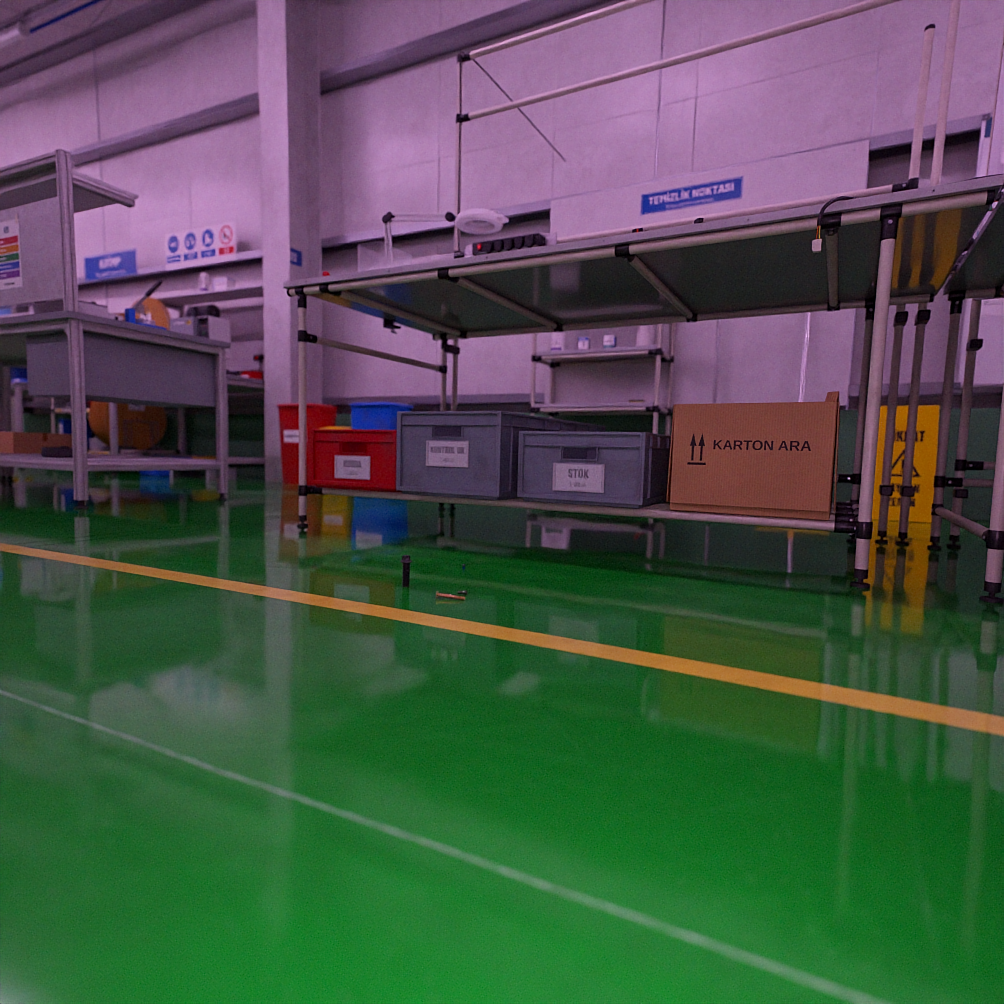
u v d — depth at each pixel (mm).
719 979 383
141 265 6812
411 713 741
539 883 459
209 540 2025
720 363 3957
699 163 4121
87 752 638
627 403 3893
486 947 400
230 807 545
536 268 2039
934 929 432
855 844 520
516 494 2070
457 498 2142
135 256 6591
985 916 447
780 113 3893
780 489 1653
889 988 384
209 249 6078
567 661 938
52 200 2786
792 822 546
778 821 546
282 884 453
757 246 1788
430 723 715
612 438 1835
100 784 580
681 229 1690
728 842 514
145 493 3796
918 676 926
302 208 5420
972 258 1880
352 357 5558
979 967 404
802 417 1625
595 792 581
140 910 428
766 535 2539
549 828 524
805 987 381
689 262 1943
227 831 512
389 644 997
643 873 473
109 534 2105
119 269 6725
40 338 2988
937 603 1407
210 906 431
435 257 5097
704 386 4009
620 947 404
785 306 2482
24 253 2911
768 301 2407
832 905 449
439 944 402
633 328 4200
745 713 770
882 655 1019
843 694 843
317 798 560
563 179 4556
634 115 4298
